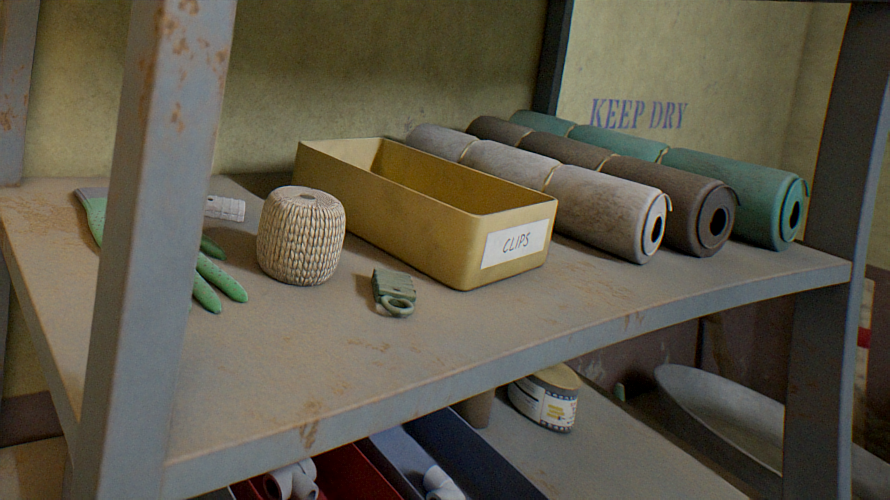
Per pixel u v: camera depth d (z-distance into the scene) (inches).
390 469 23.83
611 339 17.36
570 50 43.68
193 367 12.79
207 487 10.26
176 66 8.91
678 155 29.14
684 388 53.02
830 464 27.53
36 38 24.50
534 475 27.65
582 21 44.13
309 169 25.10
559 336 15.81
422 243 19.34
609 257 22.39
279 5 29.88
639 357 56.37
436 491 24.33
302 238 17.34
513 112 40.72
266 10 29.54
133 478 9.38
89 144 26.02
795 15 65.81
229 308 15.77
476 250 17.82
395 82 34.37
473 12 37.23
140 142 8.95
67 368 12.13
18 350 25.41
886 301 62.49
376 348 14.30
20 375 25.56
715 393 52.70
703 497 28.70
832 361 27.38
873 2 27.09
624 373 55.16
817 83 66.85
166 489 9.83
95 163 26.24
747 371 69.43
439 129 31.16
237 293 16.30
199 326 14.64
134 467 9.37
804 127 67.34
